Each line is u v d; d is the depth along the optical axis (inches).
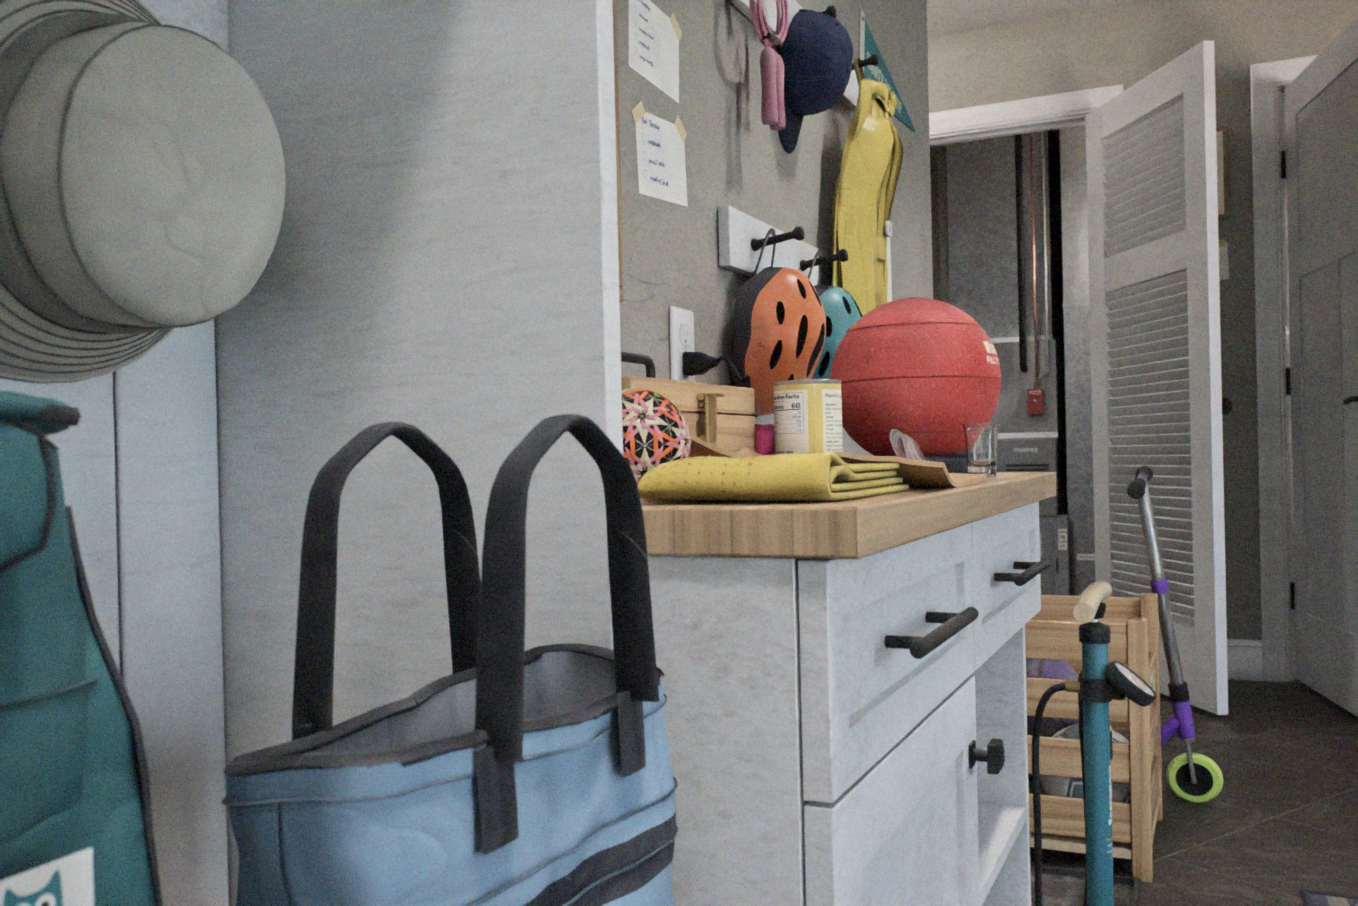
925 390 52.71
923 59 116.95
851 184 83.72
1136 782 85.65
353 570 30.93
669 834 24.62
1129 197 154.17
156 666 30.86
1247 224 157.12
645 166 59.24
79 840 15.28
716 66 68.10
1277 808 102.09
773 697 27.73
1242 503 157.86
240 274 26.83
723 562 28.25
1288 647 155.30
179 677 31.53
